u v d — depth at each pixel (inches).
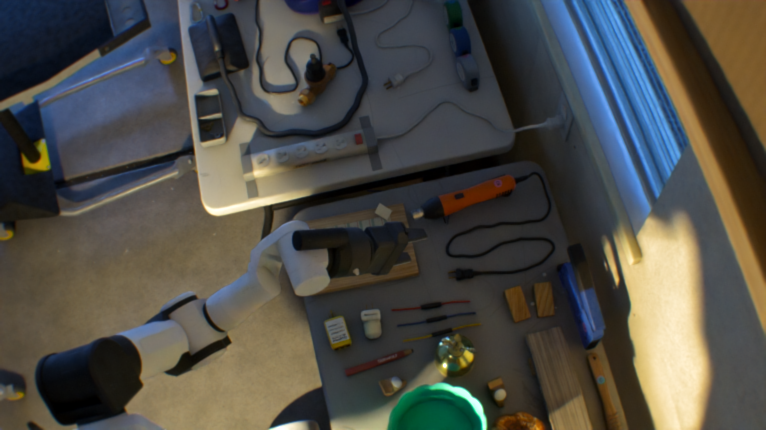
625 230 62.70
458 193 73.25
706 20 14.48
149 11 122.92
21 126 101.43
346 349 69.98
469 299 71.61
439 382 68.61
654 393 64.80
